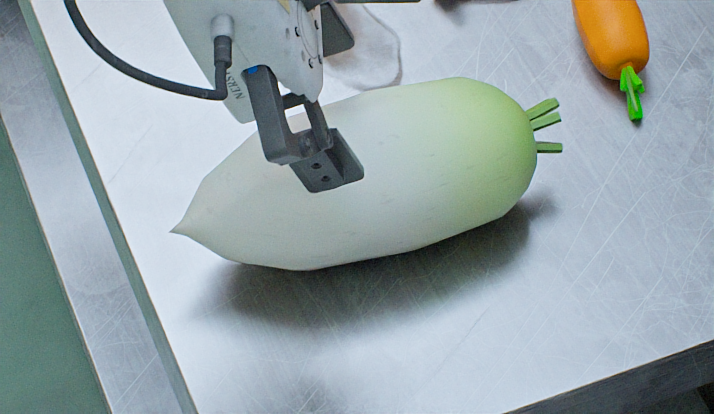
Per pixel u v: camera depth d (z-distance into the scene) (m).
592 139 1.043
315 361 0.934
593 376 0.932
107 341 1.770
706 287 0.973
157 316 0.951
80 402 1.970
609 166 1.030
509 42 1.094
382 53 1.085
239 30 0.793
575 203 1.010
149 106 1.051
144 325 1.784
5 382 1.984
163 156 1.025
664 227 1.000
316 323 0.950
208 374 0.927
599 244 0.991
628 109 1.053
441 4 1.115
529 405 0.920
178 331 0.944
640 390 0.958
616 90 1.070
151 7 1.107
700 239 0.995
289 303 0.959
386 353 0.939
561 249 0.988
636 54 1.050
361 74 1.073
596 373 0.934
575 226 0.999
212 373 0.927
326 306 0.958
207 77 0.819
